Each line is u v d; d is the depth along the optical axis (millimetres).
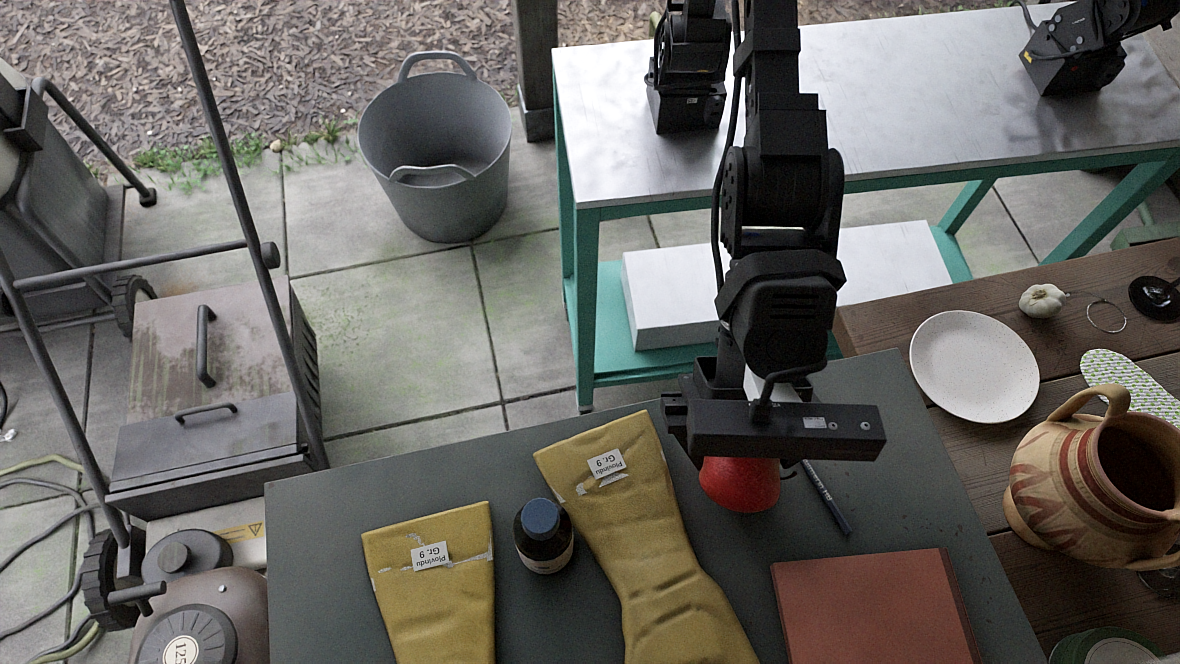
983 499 820
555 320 1895
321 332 1878
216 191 2083
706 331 1568
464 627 589
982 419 846
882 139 1086
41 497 1683
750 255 481
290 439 1399
